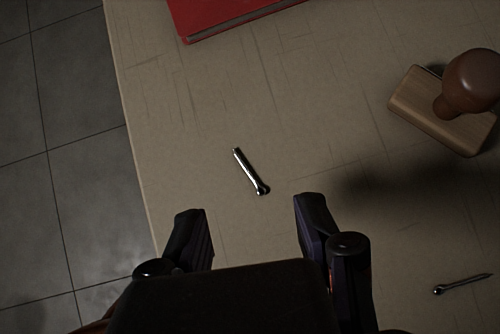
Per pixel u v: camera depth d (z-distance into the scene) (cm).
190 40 25.6
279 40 25.4
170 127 25.0
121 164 103.6
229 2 24.9
